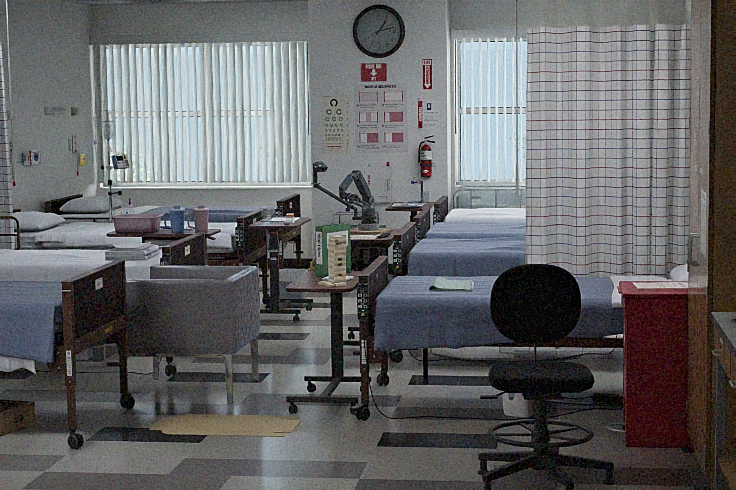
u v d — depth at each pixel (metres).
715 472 6.018
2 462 7.074
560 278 6.675
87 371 9.353
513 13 14.054
